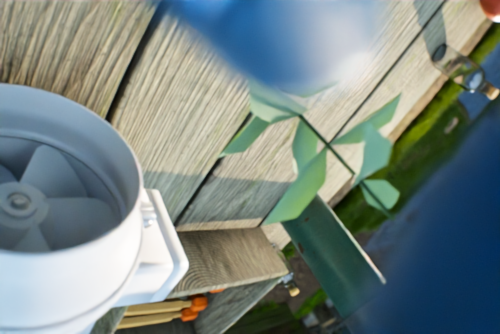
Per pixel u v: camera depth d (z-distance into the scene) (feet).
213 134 1.042
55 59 0.627
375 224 7.104
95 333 1.238
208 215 1.374
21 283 0.346
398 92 1.385
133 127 0.870
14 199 0.488
